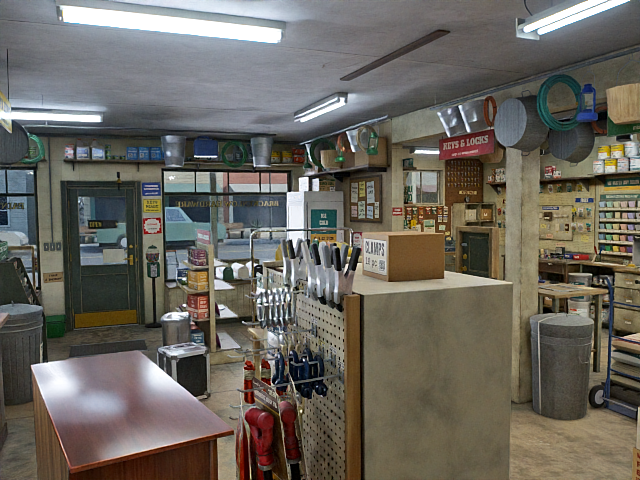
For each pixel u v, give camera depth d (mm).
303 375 1383
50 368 2807
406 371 1368
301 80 4649
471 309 1434
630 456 3721
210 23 3025
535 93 4495
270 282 1860
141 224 8148
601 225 7943
